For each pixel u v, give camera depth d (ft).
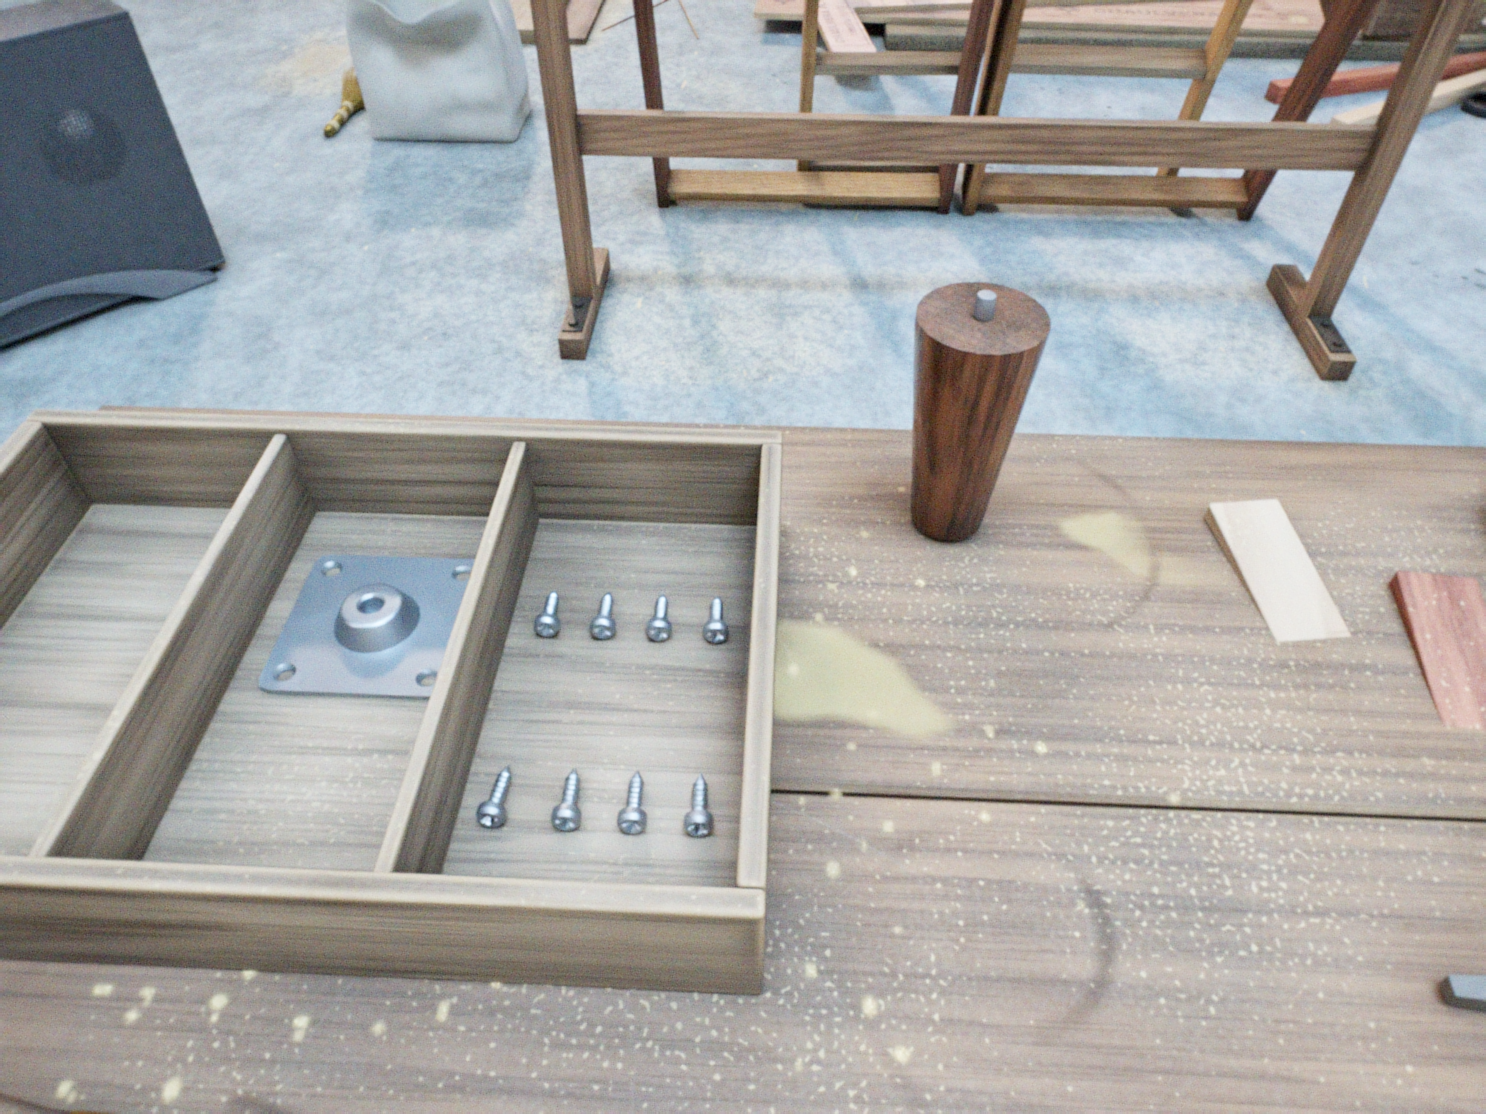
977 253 6.883
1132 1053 0.952
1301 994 0.990
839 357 6.035
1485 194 7.479
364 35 7.603
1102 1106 0.920
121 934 0.959
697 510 1.406
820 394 5.782
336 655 1.247
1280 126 5.389
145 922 0.938
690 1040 0.960
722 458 1.340
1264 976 1.002
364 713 1.197
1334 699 1.236
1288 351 6.079
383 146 8.046
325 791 1.124
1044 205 7.360
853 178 7.231
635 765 1.147
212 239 6.556
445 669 1.071
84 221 5.995
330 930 0.931
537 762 1.150
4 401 5.736
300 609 1.299
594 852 1.073
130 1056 0.950
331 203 7.382
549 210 7.308
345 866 1.062
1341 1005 0.982
